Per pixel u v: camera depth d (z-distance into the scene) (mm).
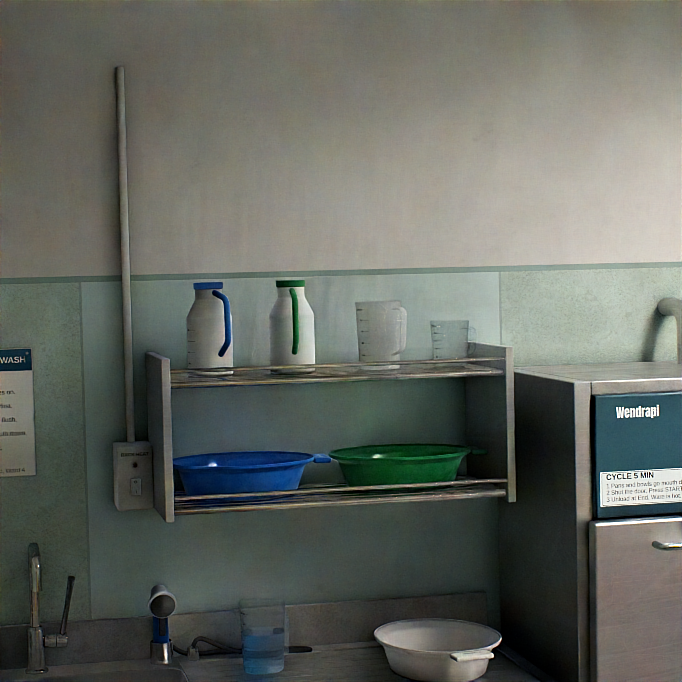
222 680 3602
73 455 3762
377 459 3633
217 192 3815
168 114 3781
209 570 3846
